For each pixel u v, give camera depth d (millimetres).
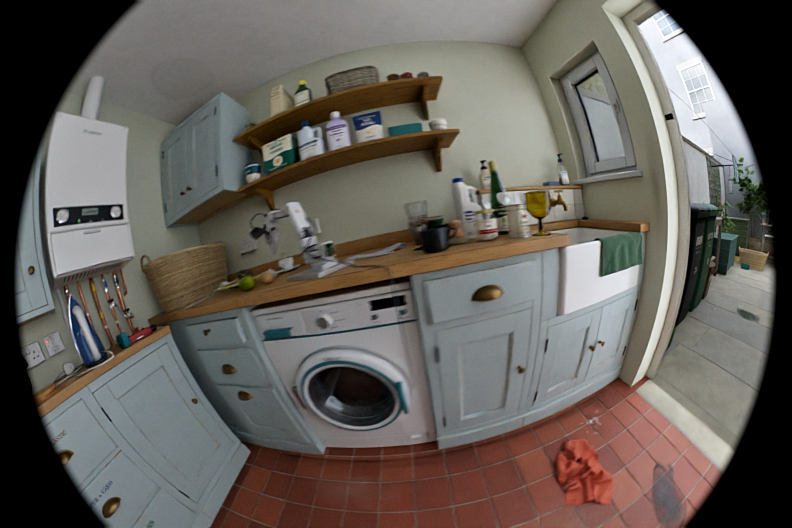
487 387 699
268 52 607
